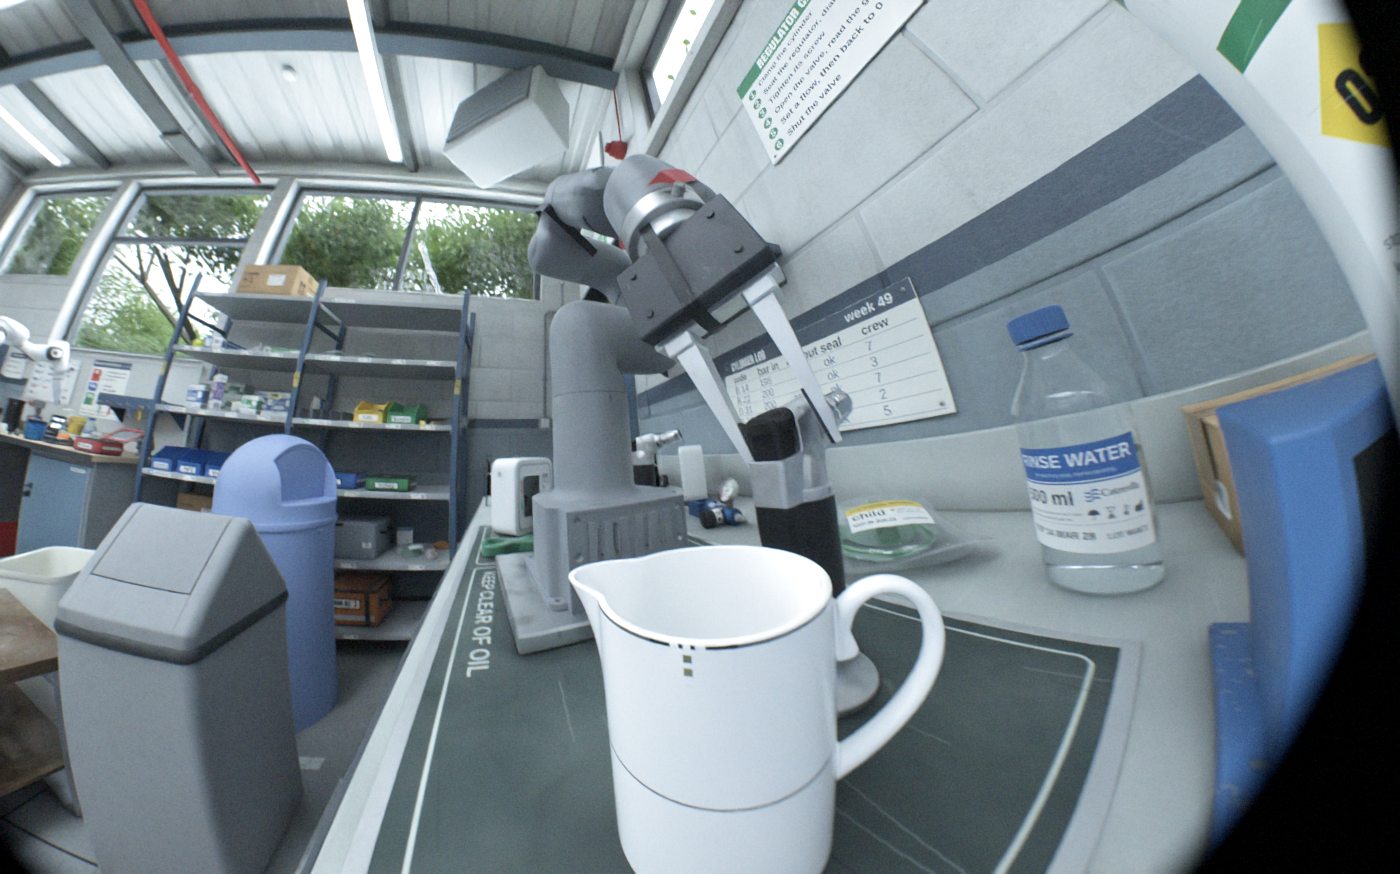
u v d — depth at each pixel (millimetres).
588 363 307
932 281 336
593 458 276
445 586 251
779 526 126
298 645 662
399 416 1466
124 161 1498
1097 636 53
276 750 333
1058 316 125
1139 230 130
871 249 426
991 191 261
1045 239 212
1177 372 103
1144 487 69
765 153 647
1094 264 171
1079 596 79
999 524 195
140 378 1206
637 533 226
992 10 212
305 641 687
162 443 1163
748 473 615
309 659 672
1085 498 90
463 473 1749
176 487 1121
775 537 127
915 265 358
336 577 1203
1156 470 102
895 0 321
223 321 1571
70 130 992
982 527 203
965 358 294
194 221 3978
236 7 1022
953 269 310
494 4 1442
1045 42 172
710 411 814
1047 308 129
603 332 325
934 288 334
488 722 99
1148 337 127
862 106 416
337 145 2135
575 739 92
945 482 279
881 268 410
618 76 1788
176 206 3549
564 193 387
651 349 359
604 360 314
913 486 315
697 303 194
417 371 1690
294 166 2118
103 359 1112
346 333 1857
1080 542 87
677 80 947
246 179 1946
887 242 397
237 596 402
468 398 1929
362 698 756
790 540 120
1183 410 83
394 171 2350
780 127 590
